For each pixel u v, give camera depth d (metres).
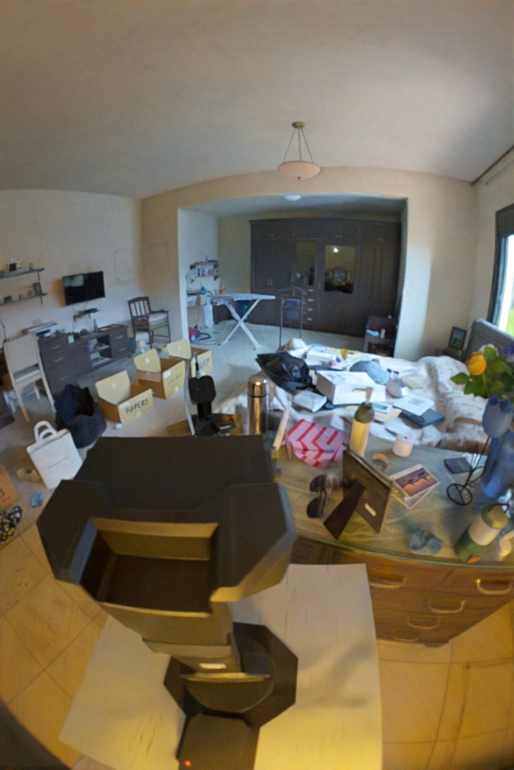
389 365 2.442
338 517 0.550
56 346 2.671
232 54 0.771
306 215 5.410
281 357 1.969
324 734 0.133
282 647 0.286
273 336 5.337
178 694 0.197
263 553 0.068
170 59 0.751
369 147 1.930
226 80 1.048
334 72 0.886
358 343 4.996
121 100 1.075
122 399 2.700
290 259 5.397
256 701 0.168
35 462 1.380
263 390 0.790
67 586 0.880
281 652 0.277
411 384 1.960
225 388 3.105
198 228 5.633
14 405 2.548
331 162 2.509
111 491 0.091
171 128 1.676
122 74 0.785
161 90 1.071
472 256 2.334
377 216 4.767
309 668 0.250
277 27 0.530
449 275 2.571
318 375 1.882
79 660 0.542
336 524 0.549
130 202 3.729
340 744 0.110
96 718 0.119
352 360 2.554
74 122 1.152
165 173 2.845
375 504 0.505
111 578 0.069
